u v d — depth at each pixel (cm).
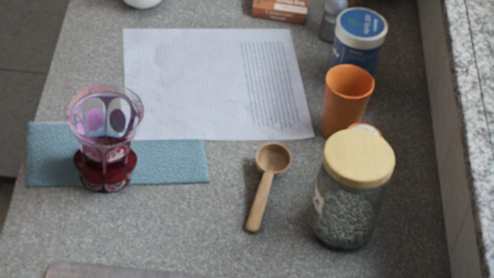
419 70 160.8
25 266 125.4
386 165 123.6
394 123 151.2
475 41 136.0
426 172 144.3
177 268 127.5
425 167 145.0
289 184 139.9
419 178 143.3
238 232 132.8
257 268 128.8
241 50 159.9
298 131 147.7
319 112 151.3
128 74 153.1
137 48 157.7
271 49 160.8
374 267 130.8
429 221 137.6
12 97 223.1
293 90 154.1
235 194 137.6
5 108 225.7
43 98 147.5
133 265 127.1
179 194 136.6
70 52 155.5
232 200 136.7
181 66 155.6
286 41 162.7
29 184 134.9
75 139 141.6
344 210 133.4
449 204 136.0
